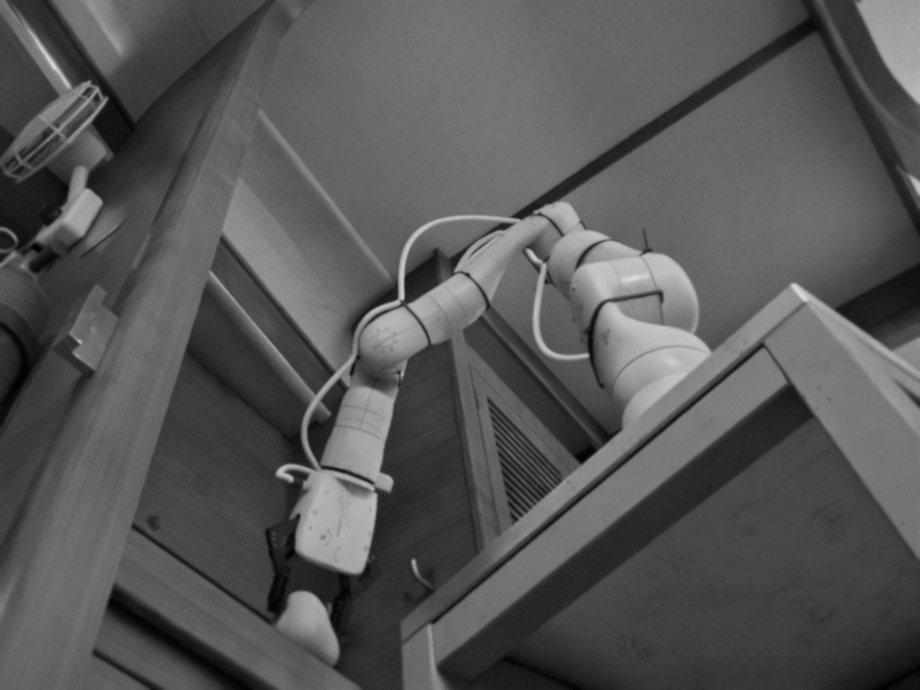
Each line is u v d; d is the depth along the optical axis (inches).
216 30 58.63
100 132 51.16
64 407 22.20
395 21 59.43
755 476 16.65
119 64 56.42
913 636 19.56
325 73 60.98
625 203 68.87
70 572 16.02
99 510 17.51
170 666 21.64
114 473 18.48
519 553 17.52
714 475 14.98
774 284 74.40
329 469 39.74
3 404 25.85
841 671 20.25
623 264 28.52
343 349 69.05
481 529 43.61
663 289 27.46
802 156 67.50
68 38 50.72
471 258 45.48
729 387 14.97
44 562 15.66
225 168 33.07
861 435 12.23
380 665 42.02
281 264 65.40
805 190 69.27
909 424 11.70
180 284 25.30
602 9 60.03
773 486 16.81
